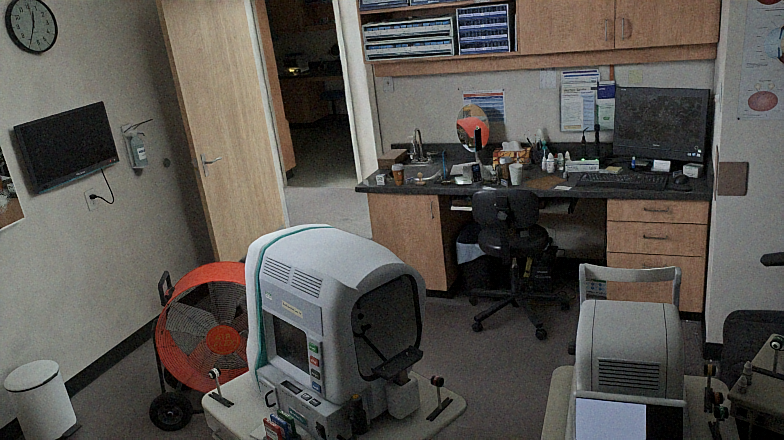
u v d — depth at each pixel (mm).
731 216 3037
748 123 2865
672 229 3458
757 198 2965
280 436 1962
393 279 1981
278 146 6885
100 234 3845
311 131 9488
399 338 2173
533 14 3590
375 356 2146
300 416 2039
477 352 3635
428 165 4330
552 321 3848
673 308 1756
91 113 3661
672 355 1598
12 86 3301
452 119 4349
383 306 2233
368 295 1953
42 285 3503
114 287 3957
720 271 3150
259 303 2158
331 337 1891
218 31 4333
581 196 3555
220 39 4356
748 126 2869
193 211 4581
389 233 4149
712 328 3270
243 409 2222
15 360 3375
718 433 1847
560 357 3498
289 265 2013
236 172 4556
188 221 4538
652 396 1642
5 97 3269
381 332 2210
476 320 3794
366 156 6455
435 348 3722
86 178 3738
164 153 4299
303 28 9301
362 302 1933
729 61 2804
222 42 4378
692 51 3514
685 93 3502
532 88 4071
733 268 3121
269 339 2194
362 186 4075
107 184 3808
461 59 4015
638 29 3418
